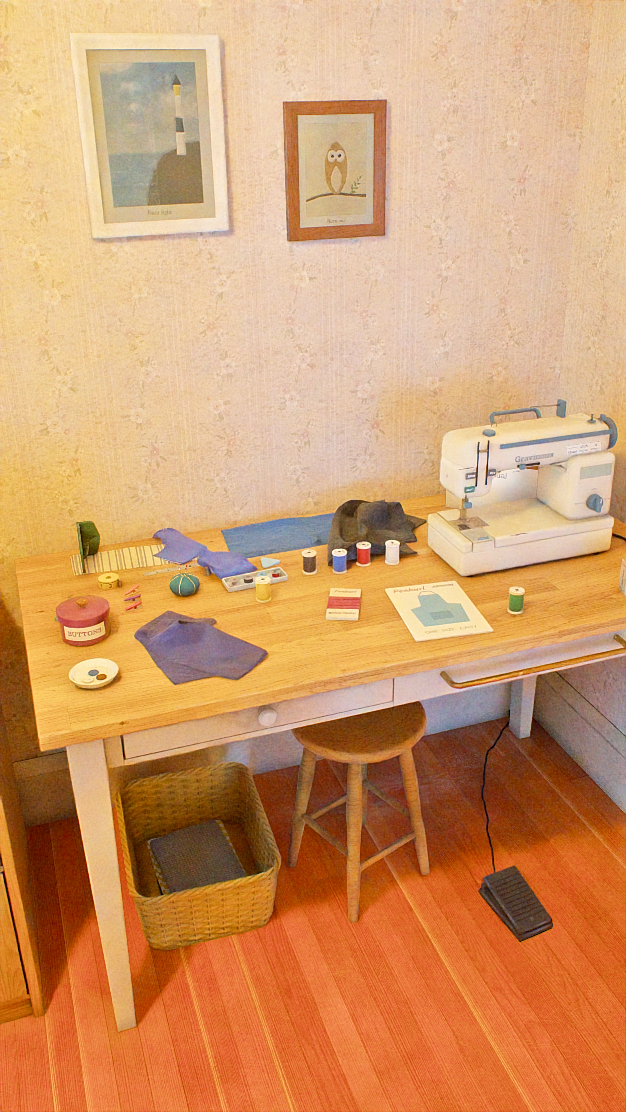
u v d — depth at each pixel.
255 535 2.184
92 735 1.532
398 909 2.135
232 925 2.064
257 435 2.209
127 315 2.005
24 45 1.754
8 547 2.119
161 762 2.458
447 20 1.982
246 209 1.999
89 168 1.850
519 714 2.664
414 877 2.222
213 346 2.092
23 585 1.981
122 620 1.838
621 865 2.244
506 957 2.010
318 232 2.050
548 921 2.064
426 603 1.866
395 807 2.210
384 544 2.113
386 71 1.982
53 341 1.977
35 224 1.878
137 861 2.278
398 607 1.853
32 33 1.750
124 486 2.152
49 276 1.925
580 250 2.251
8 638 2.205
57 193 1.869
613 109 2.060
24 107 1.793
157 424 2.120
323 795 2.492
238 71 1.889
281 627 1.801
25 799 2.368
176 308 2.033
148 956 2.030
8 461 2.044
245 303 2.077
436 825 2.380
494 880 2.133
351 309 2.162
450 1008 1.900
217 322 2.074
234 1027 1.870
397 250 2.143
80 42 1.764
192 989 1.952
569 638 1.789
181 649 1.717
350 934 2.074
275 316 2.111
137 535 2.209
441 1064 1.790
